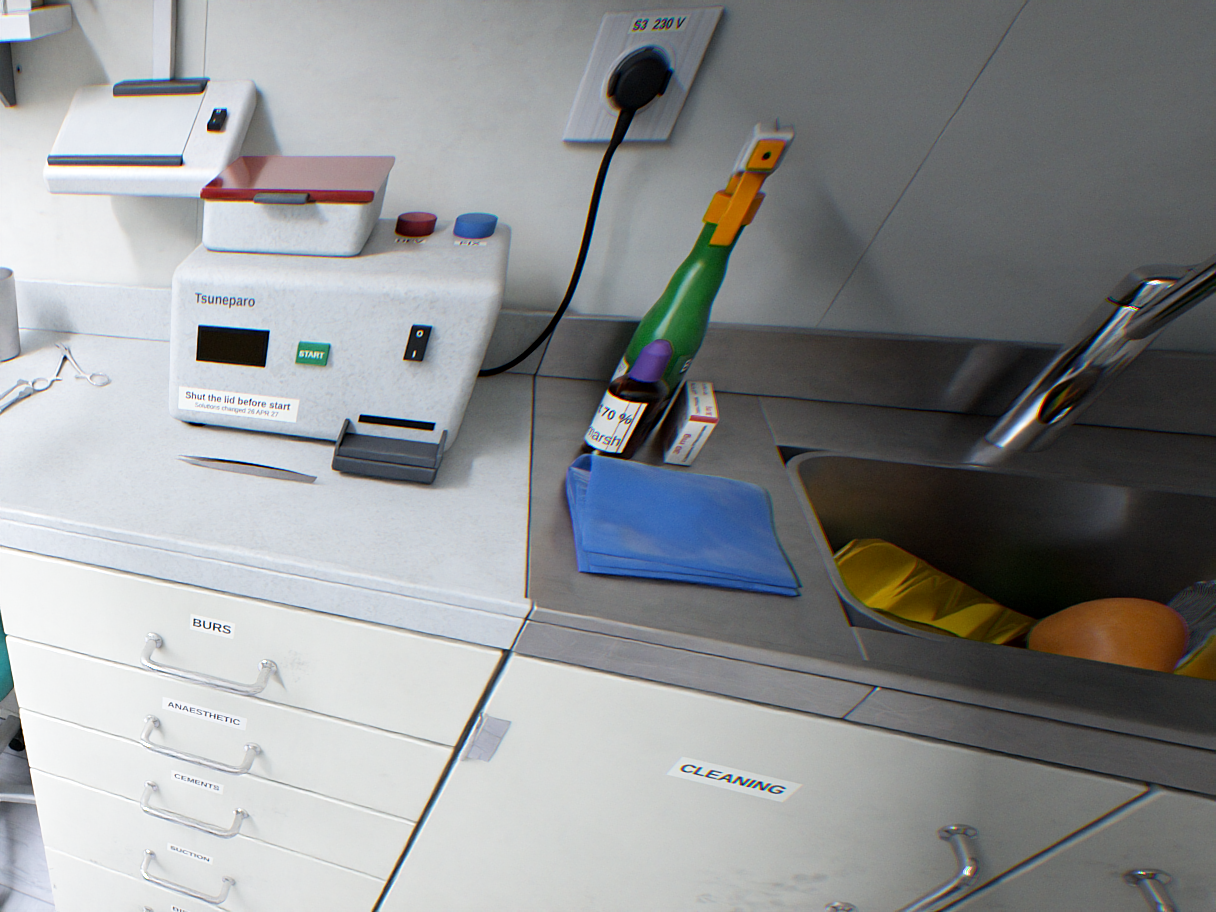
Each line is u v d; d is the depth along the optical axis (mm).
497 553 564
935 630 543
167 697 726
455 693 578
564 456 655
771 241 643
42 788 957
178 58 726
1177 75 505
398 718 621
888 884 536
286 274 608
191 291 643
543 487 623
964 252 601
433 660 565
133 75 750
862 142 583
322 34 670
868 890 547
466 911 766
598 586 529
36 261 926
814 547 541
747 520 546
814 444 638
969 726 438
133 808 898
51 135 820
